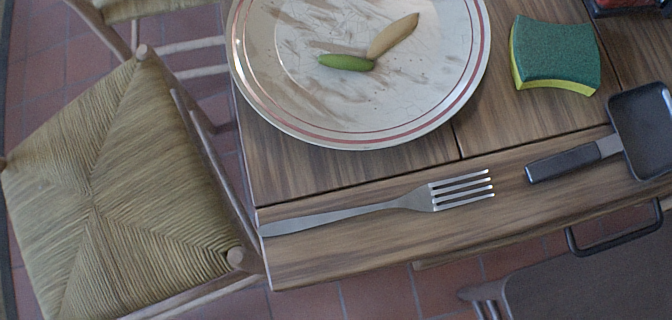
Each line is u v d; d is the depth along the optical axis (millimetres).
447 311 1136
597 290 694
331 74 473
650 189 443
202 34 1352
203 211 763
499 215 440
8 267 1204
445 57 469
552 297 696
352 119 455
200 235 753
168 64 1334
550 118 461
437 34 478
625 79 467
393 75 470
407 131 442
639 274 694
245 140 470
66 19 1405
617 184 441
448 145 459
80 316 728
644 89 457
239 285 1028
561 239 1162
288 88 468
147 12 878
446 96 451
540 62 446
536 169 434
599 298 690
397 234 441
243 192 1232
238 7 483
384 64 473
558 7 492
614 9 457
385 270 1168
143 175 781
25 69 1369
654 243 705
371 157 459
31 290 1190
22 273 1203
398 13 486
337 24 486
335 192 454
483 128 461
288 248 442
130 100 817
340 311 1149
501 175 449
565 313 689
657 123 451
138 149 792
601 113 459
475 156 460
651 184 438
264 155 465
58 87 1342
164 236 758
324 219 441
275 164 462
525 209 440
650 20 485
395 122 449
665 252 699
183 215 761
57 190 785
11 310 1171
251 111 477
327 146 439
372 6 490
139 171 785
